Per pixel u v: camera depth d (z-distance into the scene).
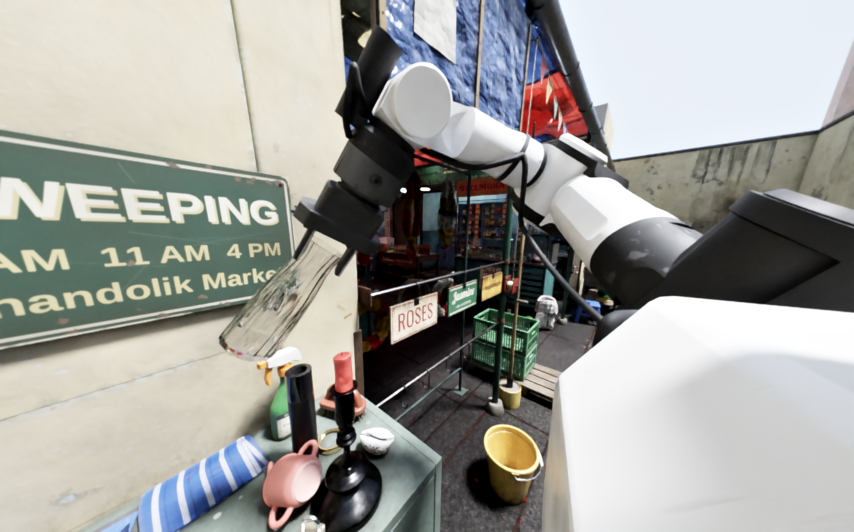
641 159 4.852
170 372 0.516
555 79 2.157
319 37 0.639
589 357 0.116
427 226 7.428
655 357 0.088
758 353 0.068
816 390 0.054
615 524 0.056
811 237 0.133
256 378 0.635
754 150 4.060
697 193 4.476
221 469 0.552
